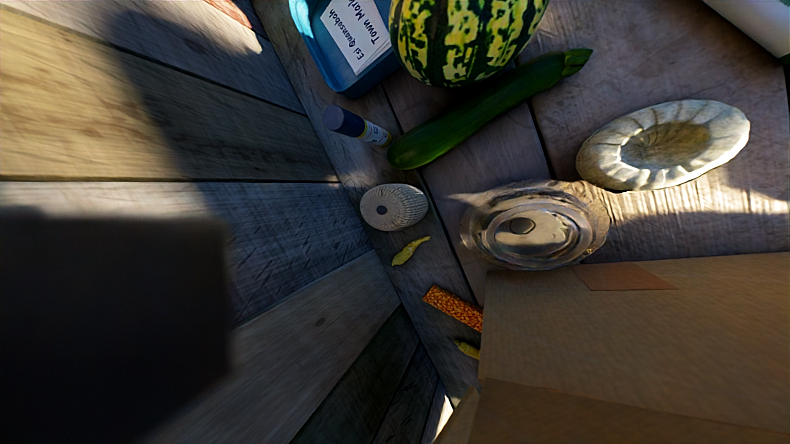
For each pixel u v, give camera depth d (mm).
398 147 216
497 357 134
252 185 219
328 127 193
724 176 159
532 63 162
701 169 136
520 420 86
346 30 241
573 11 163
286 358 194
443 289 316
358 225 350
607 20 158
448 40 134
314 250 259
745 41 136
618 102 170
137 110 161
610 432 77
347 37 243
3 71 119
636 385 97
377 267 357
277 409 176
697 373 95
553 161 203
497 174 229
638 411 84
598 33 162
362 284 312
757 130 145
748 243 166
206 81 218
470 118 189
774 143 144
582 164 169
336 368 233
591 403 91
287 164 266
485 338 154
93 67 149
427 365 392
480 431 83
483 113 186
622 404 89
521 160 214
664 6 144
